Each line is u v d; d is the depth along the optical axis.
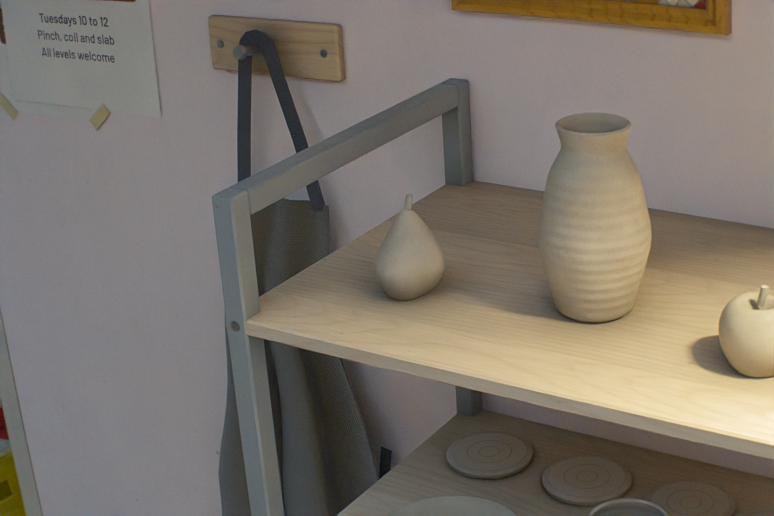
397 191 1.666
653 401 1.078
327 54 1.628
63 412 2.214
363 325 1.243
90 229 2.008
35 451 2.304
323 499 1.843
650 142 1.453
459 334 1.214
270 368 1.845
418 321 1.244
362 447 1.810
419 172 1.638
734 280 1.281
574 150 1.164
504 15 1.495
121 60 1.843
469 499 1.458
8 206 2.100
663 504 1.458
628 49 1.427
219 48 1.719
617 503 1.280
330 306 1.286
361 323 1.247
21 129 2.016
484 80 1.540
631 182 1.168
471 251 1.387
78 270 2.058
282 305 1.295
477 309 1.259
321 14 1.632
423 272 1.265
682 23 1.359
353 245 1.422
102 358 2.103
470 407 1.680
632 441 1.607
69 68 1.905
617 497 1.487
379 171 1.670
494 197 1.527
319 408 1.813
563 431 1.635
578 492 1.494
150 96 1.836
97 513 2.268
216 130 1.795
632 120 1.455
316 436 1.809
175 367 2.013
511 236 1.417
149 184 1.902
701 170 1.431
